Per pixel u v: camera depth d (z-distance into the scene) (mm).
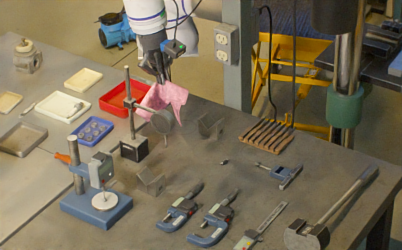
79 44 4627
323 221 2062
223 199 2211
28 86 2660
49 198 2235
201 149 2380
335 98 2498
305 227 2022
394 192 2246
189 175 2292
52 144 2420
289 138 2397
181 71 4381
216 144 2396
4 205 2219
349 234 2093
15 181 2295
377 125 3963
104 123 2482
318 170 2291
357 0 2233
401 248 3262
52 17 4874
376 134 3908
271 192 2226
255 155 2351
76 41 4653
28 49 2676
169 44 2247
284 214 2158
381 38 2651
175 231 2121
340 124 2539
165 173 2302
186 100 2572
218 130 2399
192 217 2160
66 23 4814
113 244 2092
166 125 2185
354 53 2417
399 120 3987
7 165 2351
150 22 2213
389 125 3959
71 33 4724
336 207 2110
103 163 2077
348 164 2307
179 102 2336
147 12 2197
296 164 2314
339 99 2492
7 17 4891
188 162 2336
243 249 2043
